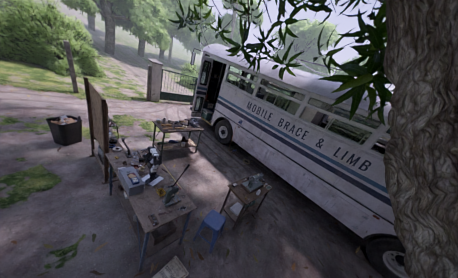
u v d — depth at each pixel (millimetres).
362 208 3299
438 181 316
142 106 6428
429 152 311
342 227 4114
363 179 3218
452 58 274
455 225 310
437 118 293
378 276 3306
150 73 6652
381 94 1457
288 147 4098
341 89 1447
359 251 3509
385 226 3135
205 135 6030
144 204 1991
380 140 4831
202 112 6331
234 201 3350
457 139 290
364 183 3218
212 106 6673
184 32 17295
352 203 3388
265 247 2948
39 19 6574
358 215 3339
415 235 374
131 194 2032
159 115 6229
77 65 6958
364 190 3234
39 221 2345
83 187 2879
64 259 2090
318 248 3332
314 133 3657
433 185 321
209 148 5296
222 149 5521
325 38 19015
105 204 2730
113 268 2117
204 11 16531
